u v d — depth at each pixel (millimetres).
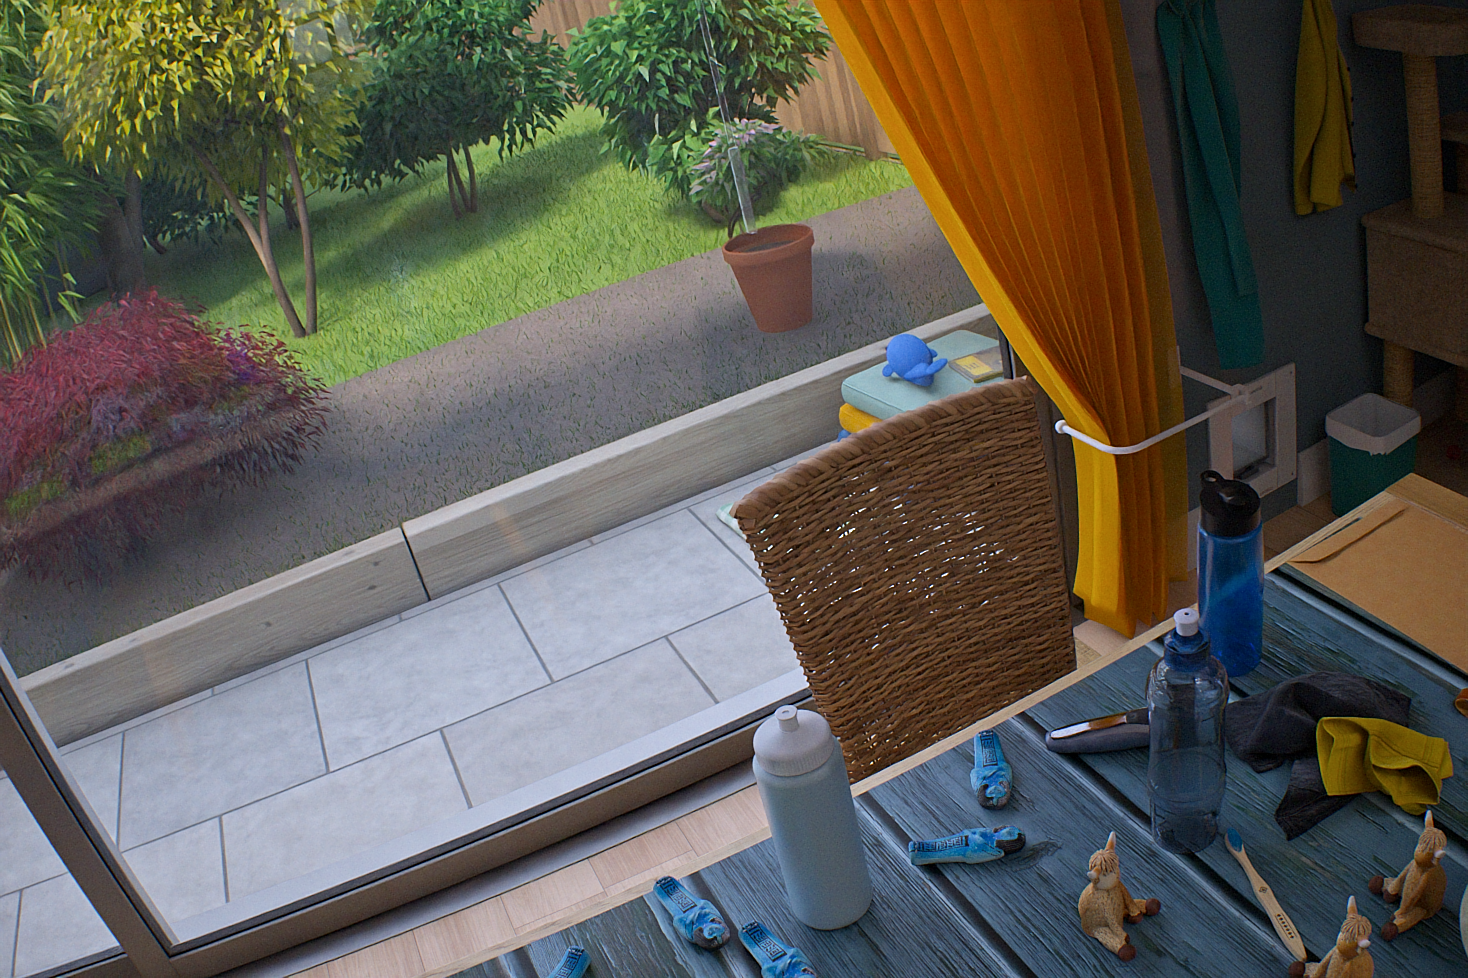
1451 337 2425
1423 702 1119
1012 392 1618
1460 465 2706
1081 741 1198
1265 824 1047
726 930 1090
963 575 1634
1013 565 1657
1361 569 1352
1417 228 2412
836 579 1548
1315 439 2777
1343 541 1410
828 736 1002
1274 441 2705
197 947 2132
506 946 1148
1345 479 2644
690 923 1106
